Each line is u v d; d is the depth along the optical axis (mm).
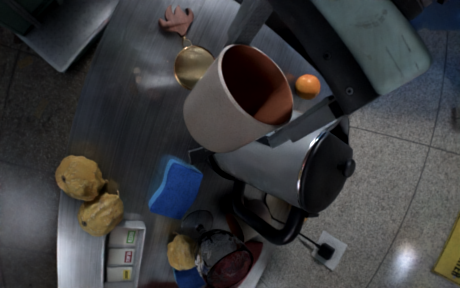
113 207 261
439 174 322
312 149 209
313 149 207
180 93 323
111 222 251
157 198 322
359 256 418
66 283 271
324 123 117
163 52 288
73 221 266
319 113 117
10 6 334
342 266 443
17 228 774
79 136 249
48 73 746
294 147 223
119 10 232
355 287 396
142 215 337
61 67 675
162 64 293
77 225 272
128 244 324
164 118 319
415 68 57
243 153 282
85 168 220
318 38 86
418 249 316
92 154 267
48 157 840
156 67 289
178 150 347
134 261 344
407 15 60
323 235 505
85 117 249
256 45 377
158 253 375
